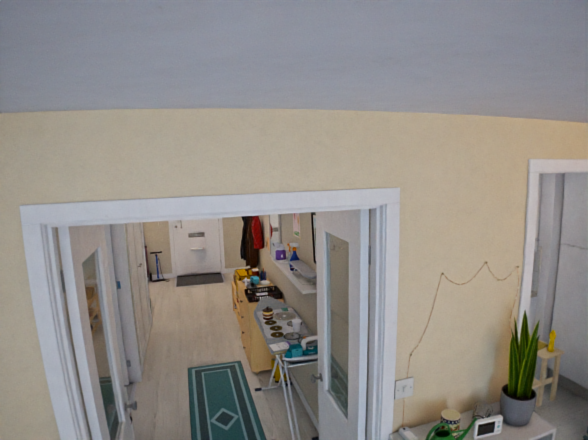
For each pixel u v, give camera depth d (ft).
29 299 3.577
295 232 10.972
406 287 4.801
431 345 5.037
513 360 4.914
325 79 2.641
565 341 10.851
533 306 11.513
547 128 5.186
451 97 3.413
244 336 13.988
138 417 10.439
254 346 12.688
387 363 4.813
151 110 3.713
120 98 3.054
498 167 4.999
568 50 1.808
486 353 5.357
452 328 5.104
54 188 3.537
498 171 5.007
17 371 3.607
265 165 4.108
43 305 3.583
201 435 9.744
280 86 2.857
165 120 3.764
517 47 1.814
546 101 3.509
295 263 9.747
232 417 10.545
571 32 1.535
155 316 18.053
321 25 1.560
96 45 1.662
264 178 4.122
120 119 3.640
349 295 5.346
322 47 1.878
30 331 3.610
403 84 2.833
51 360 3.659
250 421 10.370
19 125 3.373
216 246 24.973
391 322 4.749
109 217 3.679
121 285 11.829
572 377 10.565
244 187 4.073
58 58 1.804
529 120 5.070
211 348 14.845
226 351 14.600
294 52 1.958
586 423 9.242
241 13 1.403
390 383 4.869
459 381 5.276
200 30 1.569
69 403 3.767
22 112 3.367
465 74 2.466
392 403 4.924
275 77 2.544
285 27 1.576
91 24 1.400
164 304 19.665
